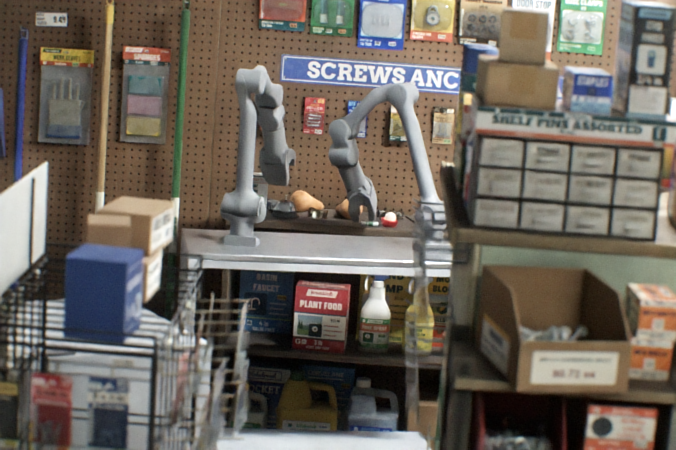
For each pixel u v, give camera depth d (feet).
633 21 9.629
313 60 17.281
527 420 9.920
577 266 9.803
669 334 9.248
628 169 9.964
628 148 10.248
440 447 9.890
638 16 9.618
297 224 16.684
